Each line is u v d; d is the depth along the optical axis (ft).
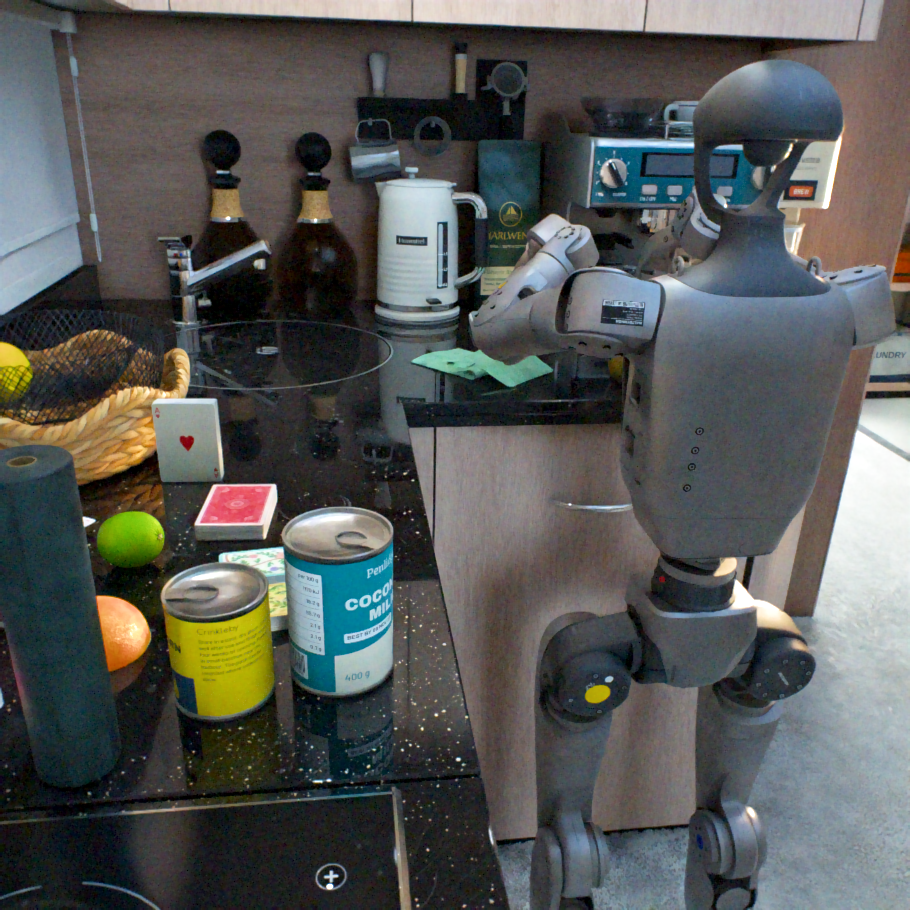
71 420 3.276
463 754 1.705
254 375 4.041
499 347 3.071
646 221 4.724
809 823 5.318
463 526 4.065
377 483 2.919
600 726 3.392
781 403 2.644
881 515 9.500
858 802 5.481
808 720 6.226
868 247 6.189
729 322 2.519
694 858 3.888
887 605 7.738
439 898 1.393
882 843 5.177
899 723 6.216
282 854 1.446
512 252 5.174
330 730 1.760
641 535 4.219
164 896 1.364
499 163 5.025
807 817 5.363
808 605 7.456
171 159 5.192
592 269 2.638
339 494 2.828
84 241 5.316
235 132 5.179
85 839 1.464
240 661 1.736
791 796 5.525
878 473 10.630
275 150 5.249
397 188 4.829
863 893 4.847
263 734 1.743
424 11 4.108
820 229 6.086
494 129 5.358
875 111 5.800
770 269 2.537
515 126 5.367
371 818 1.525
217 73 5.038
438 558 4.119
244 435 3.305
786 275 2.544
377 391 3.861
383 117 5.245
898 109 5.815
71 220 4.958
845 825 5.302
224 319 5.058
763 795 5.526
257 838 1.476
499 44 5.175
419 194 4.800
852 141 5.862
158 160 5.185
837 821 5.327
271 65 5.058
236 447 3.188
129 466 2.940
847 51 5.617
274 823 1.508
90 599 1.509
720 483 2.748
